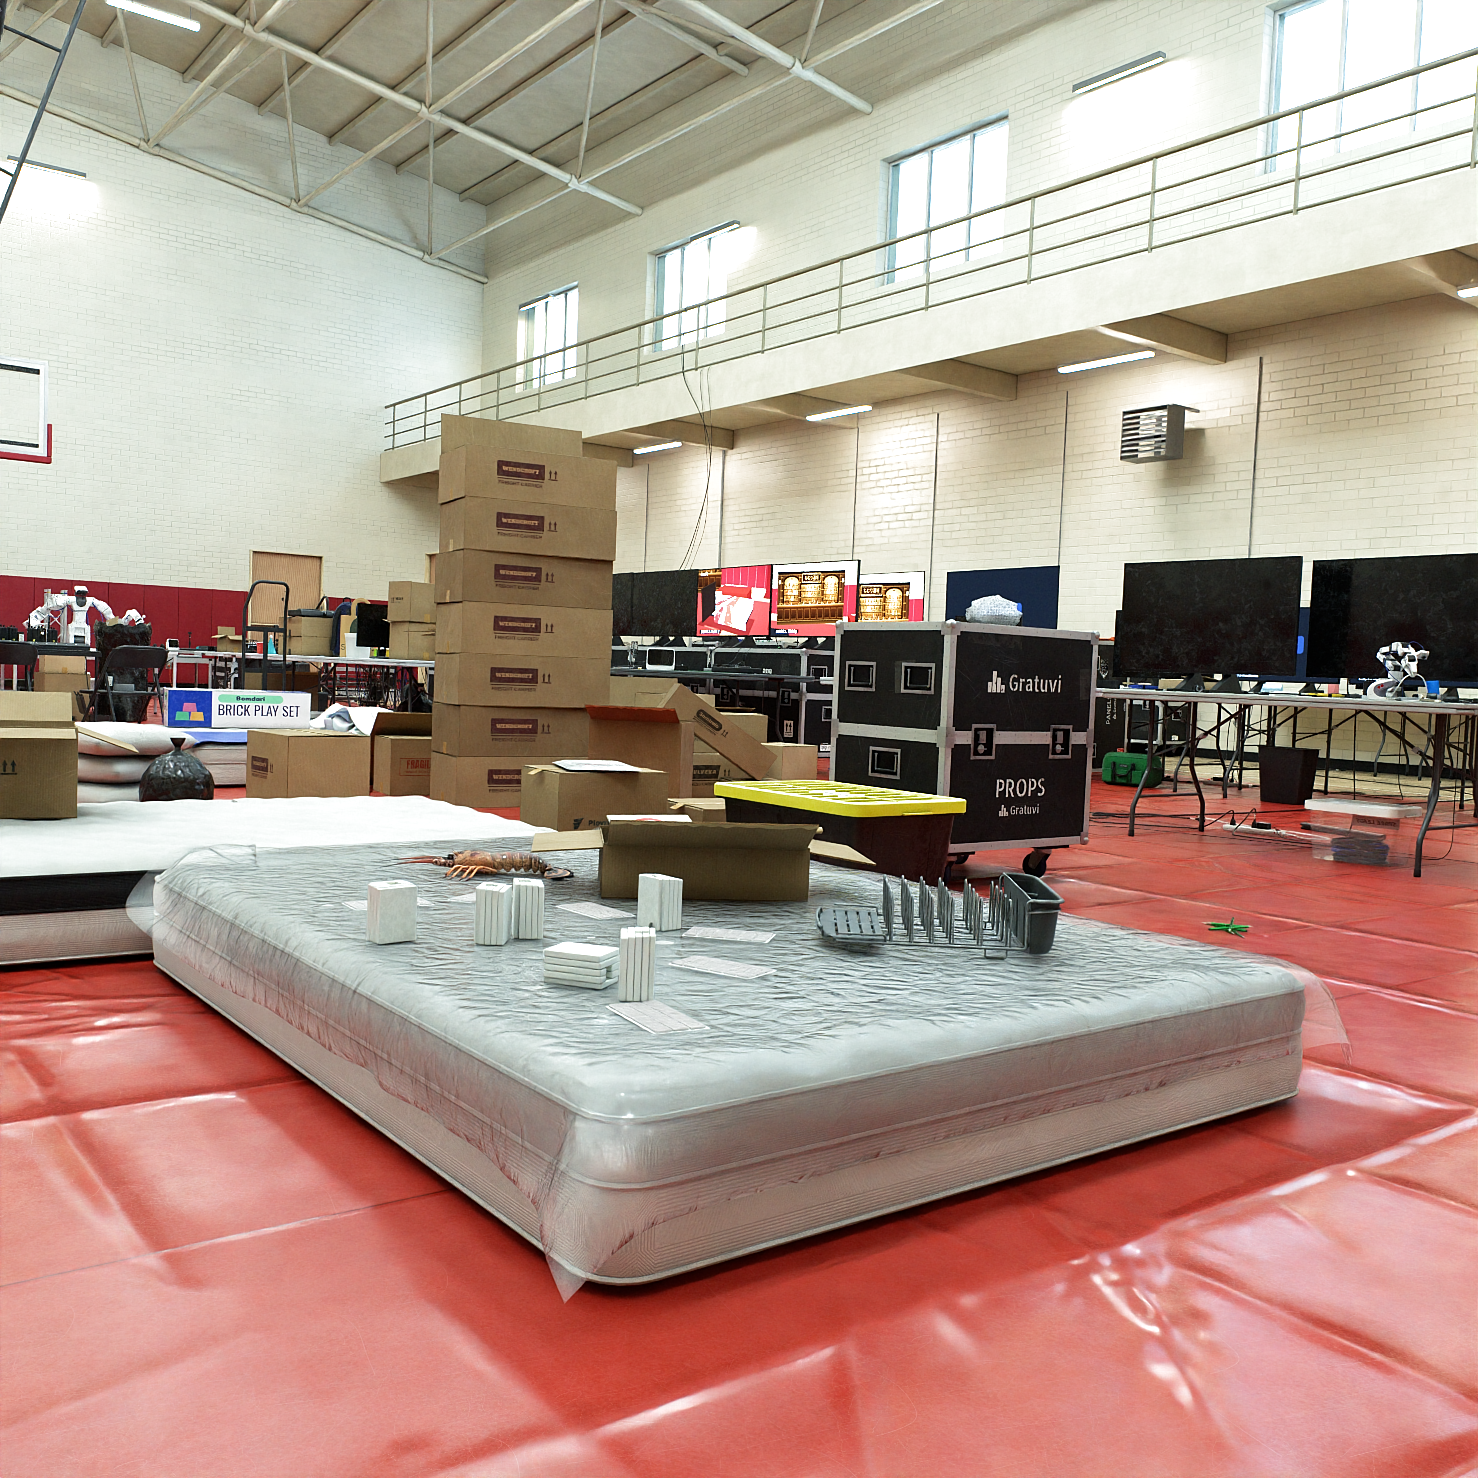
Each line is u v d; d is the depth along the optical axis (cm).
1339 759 1387.8
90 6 2326.7
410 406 2830.1
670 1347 149.6
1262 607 649.6
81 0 1574.7
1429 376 1317.1
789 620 1035.0
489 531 687.4
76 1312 152.1
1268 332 1452.7
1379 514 1356.2
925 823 416.7
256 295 2626.9
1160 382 1560.2
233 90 2554.4
